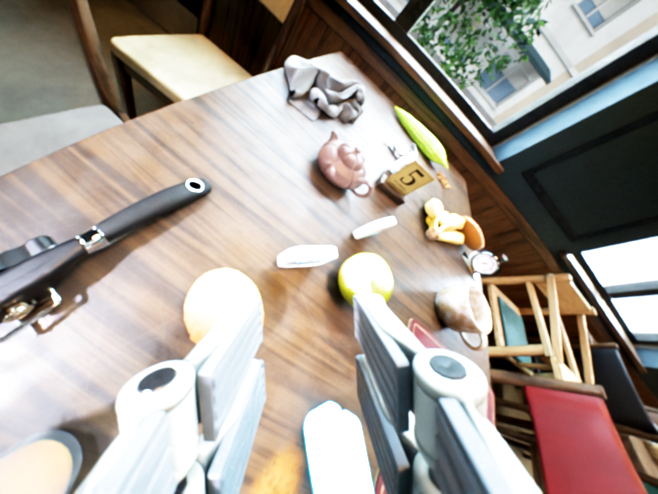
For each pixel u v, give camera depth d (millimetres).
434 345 314
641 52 502
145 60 591
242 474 56
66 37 903
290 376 197
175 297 177
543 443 431
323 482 148
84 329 137
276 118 361
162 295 173
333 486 140
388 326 63
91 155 187
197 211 221
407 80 750
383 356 54
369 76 796
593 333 1112
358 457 156
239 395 69
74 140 406
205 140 265
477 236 469
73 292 142
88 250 139
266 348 198
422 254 416
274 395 183
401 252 381
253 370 82
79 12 337
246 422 65
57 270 123
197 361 52
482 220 988
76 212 163
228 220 235
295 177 322
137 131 222
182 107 268
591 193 694
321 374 213
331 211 331
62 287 140
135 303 161
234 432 56
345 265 254
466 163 845
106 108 473
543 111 717
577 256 1007
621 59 532
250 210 256
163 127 241
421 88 747
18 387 108
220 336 61
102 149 195
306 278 255
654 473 686
